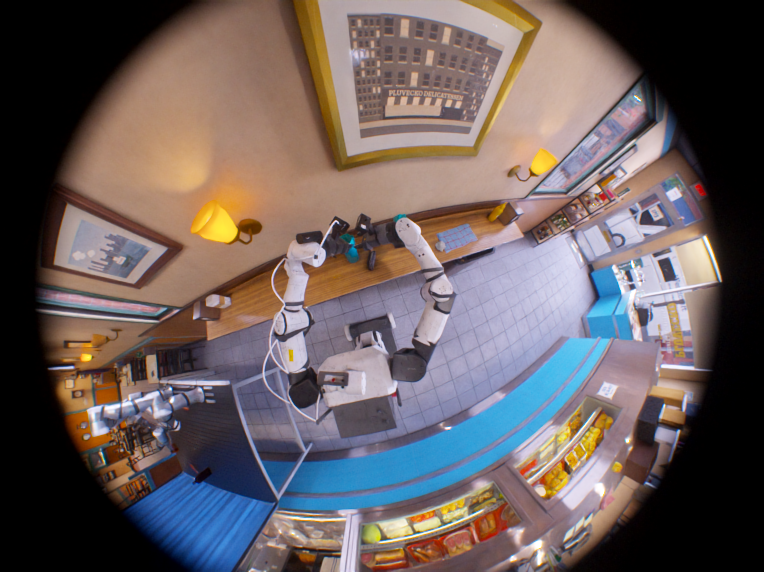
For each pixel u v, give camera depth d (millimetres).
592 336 1420
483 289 1862
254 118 178
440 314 448
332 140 301
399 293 1866
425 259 484
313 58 107
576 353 1116
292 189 423
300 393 393
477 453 793
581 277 1884
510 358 1599
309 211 553
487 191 740
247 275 751
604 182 608
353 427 358
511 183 684
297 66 117
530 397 1080
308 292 819
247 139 213
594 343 964
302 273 474
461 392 1525
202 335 1489
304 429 1406
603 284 1546
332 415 1478
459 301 1827
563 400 749
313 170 389
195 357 1587
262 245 610
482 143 385
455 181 617
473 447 894
